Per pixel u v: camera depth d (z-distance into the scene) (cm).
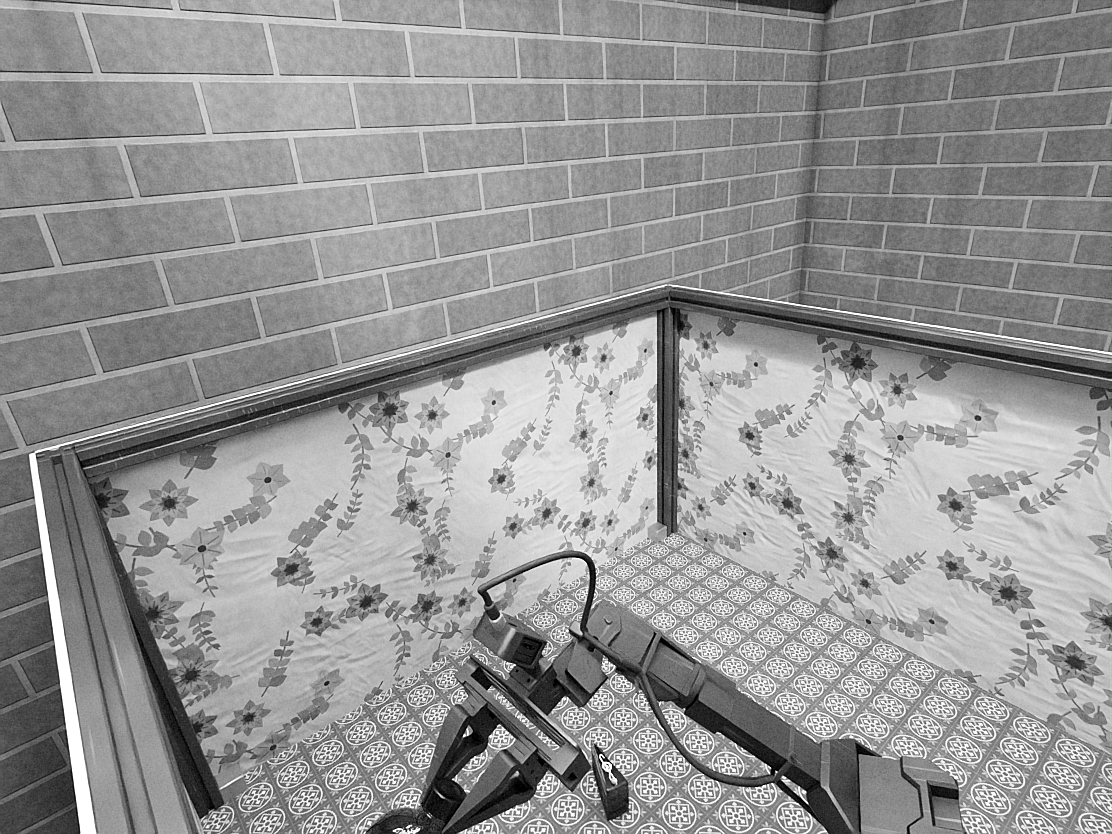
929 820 54.7
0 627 90.6
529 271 134.2
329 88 99.2
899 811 56.4
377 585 121.7
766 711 60.8
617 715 121.4
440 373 112.9
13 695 94.0
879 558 130.4
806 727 116.5
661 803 104.9
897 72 166.9
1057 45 141.8
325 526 111.2
